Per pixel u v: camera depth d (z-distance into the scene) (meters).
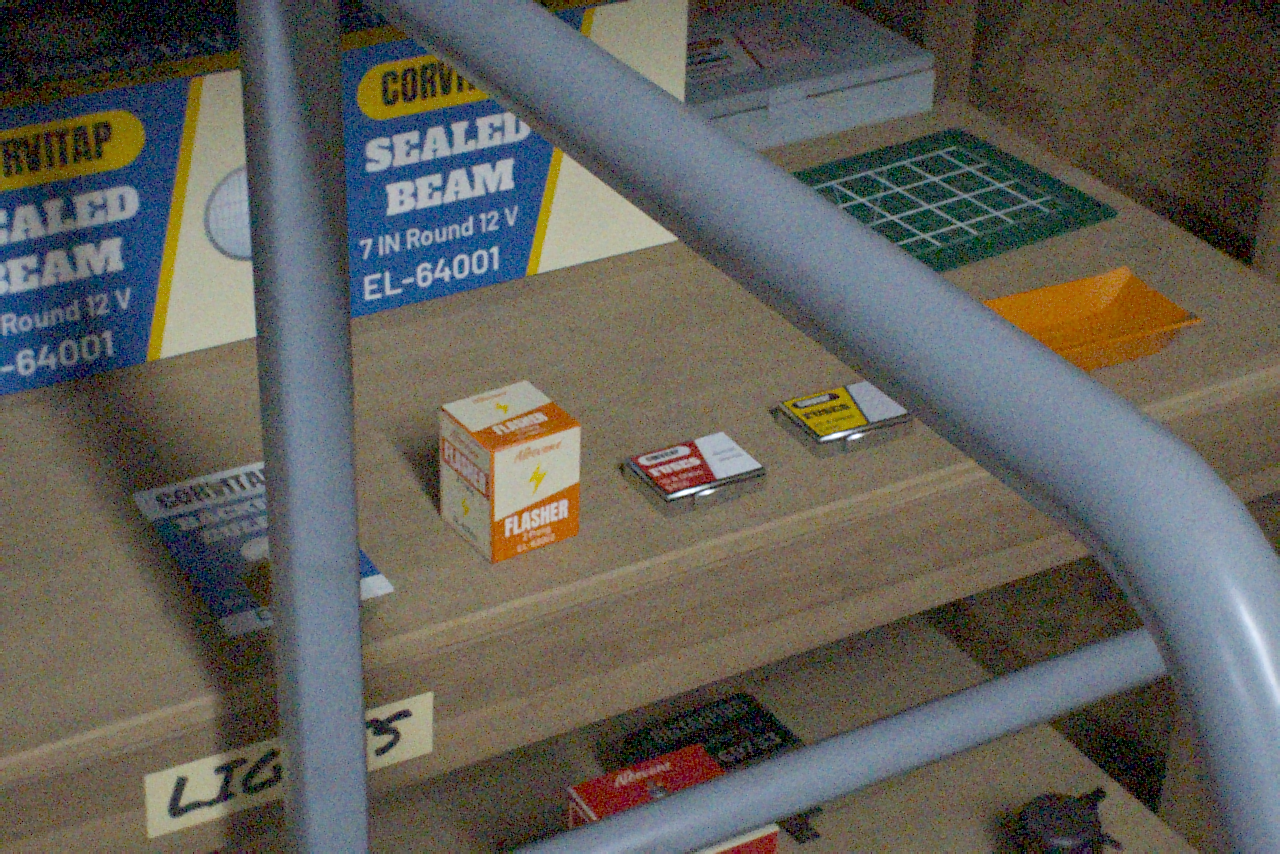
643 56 1.210
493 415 1.008
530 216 1.219
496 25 0.584
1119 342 1.153
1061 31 1.457
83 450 1.082
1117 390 1.152
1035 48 1.482
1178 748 1.417
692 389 1.142
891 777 1.007
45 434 1.093
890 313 0.465
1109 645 1.058
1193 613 0.406
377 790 0.998
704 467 1.061
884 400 1.115
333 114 0.726
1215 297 1.236
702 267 1.250
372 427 1.105
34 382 1.124
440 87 1.158
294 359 0.759
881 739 1.000
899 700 1.539
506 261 1.224
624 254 1.261
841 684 1.552
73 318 1.119
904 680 1.557
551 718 1.031
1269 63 1.313
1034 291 1.193
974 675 1.564
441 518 1.042
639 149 0.533
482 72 0.586
